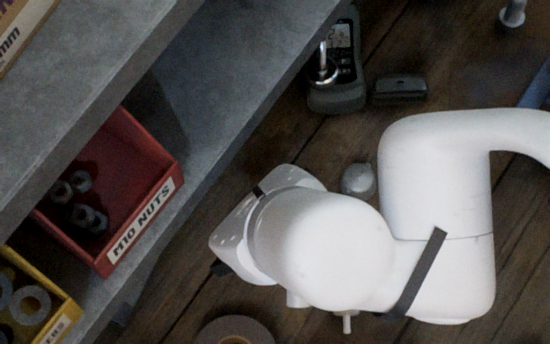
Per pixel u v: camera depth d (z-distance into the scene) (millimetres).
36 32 544
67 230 748
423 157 586
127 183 763
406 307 586
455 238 590
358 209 578
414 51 1105
